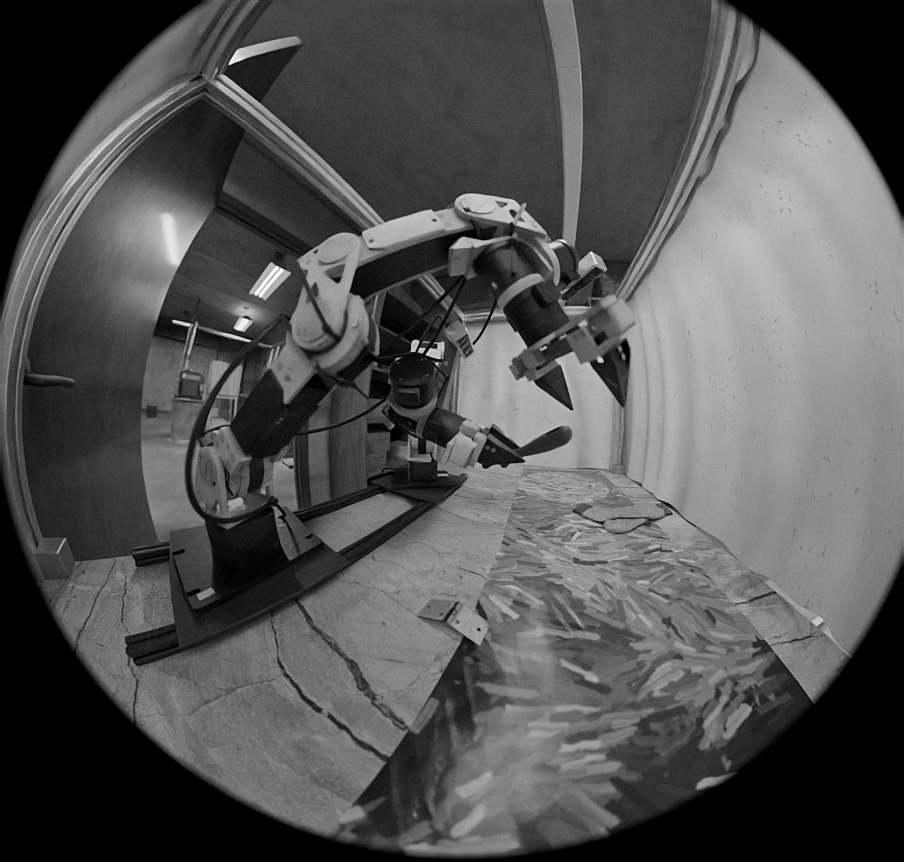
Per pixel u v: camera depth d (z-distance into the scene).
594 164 0.623
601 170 0.646
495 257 0.167
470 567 0.222
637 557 0.182
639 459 0.513
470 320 0.965
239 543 0.095
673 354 0.355
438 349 0.450
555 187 0.879
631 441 0.577
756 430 0.111
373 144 0.596
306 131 0.374
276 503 0.162
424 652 0.087
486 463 0.229
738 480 0.131
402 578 0.187
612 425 0.697
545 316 0.163
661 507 0.295
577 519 0.341
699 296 0.224
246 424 0.111
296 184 0.691
